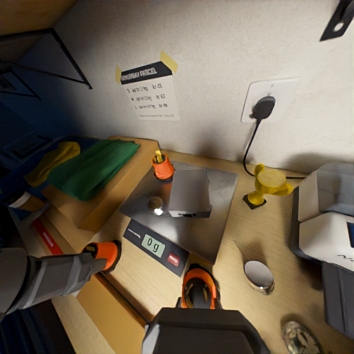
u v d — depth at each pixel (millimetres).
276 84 210
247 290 208
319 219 179
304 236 196
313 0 145
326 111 212
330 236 154
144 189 361
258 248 241
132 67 316
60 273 167
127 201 347
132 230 305
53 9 250
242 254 241
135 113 444
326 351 158
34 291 141
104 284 251
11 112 1366
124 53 297
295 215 241
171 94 321
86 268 187
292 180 310
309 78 193
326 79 186
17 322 990
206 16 193
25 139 1507
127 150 418
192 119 353
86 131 810
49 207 472
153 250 266
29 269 150
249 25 180
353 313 145
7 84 771
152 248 269
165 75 291
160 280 246
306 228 198
